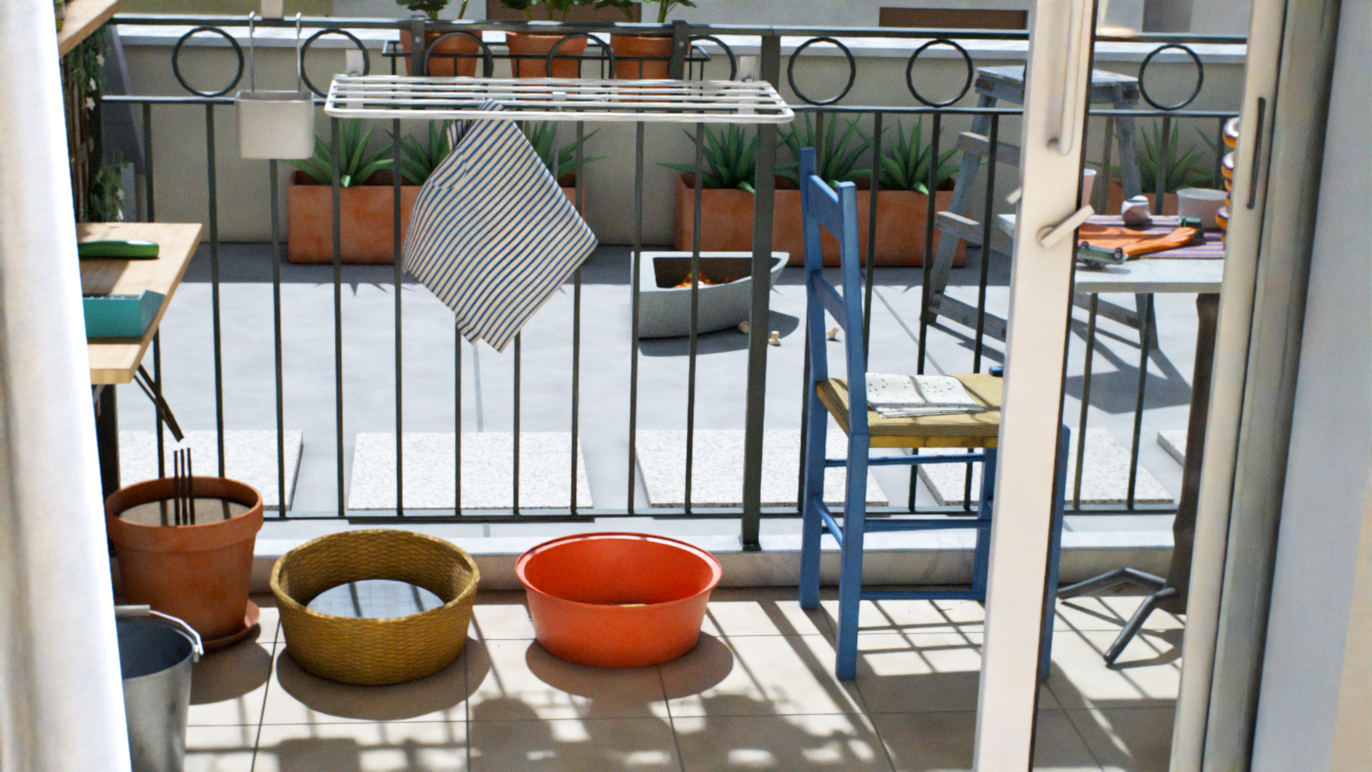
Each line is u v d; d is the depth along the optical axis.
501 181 3.472
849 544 3.562
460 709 3.478
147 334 2.627
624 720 3.458
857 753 3.369
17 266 1.843
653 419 5.047
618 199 6.793
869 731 3.447
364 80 3.621
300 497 4.444
